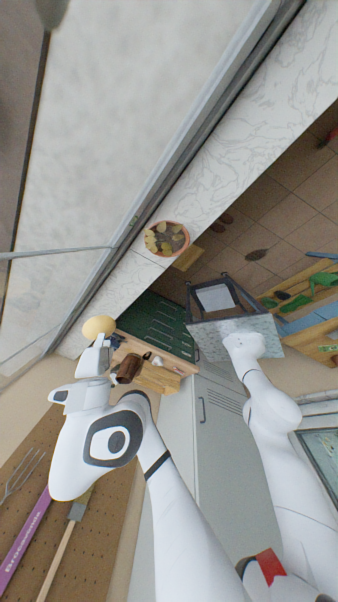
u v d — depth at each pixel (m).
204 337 0.770
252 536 0.495
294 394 0.919
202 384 0.938
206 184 0.352
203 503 0.503
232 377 1.145
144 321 1.090
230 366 1.255
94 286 0.550
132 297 0.583
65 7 0.080
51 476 0.226
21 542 0.441
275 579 0.207
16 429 0.631
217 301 1.264
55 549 0.467
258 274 1.385
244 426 0.833
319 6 0.217
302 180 0.988
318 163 0.933
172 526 0.214
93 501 0.571
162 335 1.056
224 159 0.323
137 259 0.489
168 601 0.166
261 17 0.192
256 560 0.252
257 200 1.085
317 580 0.213
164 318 1.263
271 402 0.398
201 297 1.269
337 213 1.050
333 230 1.108
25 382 0.769
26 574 0.422
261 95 0.268
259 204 1.096
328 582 0.209
